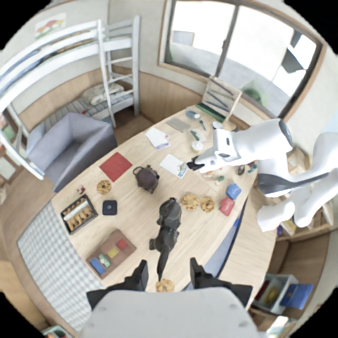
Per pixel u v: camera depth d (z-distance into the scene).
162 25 0.691
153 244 0.433
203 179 0.703
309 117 0.443
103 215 0.538
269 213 0.564
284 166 0.222
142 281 0.094
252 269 0.476
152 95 1.604
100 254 0.433
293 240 1.048
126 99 1.765
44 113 1.320
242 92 0.824
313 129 0.455
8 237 0.575
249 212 0.669
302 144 0.606
